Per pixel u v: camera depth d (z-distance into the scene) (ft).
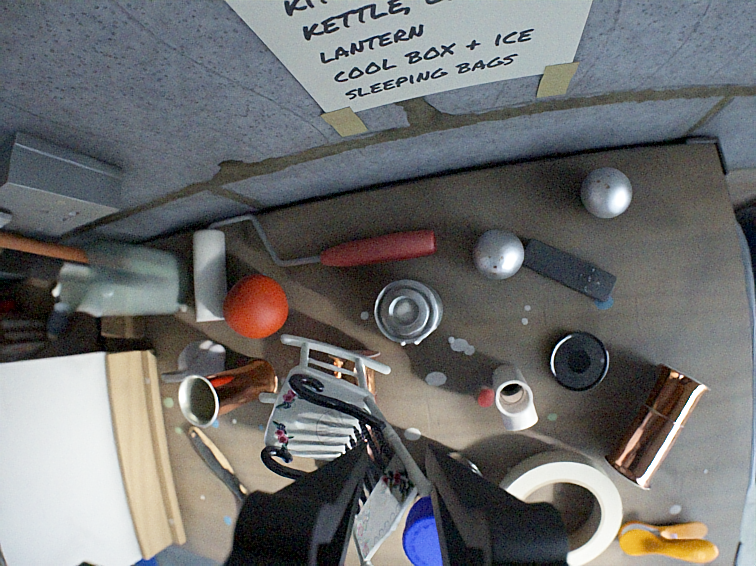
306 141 0.802
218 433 1.228
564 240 0.943
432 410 1.015
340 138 0.808
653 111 0.723
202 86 0.539
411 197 1.079
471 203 1.025
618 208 0.808
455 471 0.363
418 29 0.464
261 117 0.671
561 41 0.489
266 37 0.445
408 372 1.044
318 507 0.244
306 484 0.318
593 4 0.409
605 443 0.865
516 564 0.209
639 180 0.887
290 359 1.158
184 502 1.266
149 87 0.507
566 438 0.899
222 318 1.177
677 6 0.380
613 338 0.885
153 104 0.555
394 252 0.998
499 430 0.956
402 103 0.683
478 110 0.730
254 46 0.469
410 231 1.007
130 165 0.763
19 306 1.735
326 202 1.160
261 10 0.393
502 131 0.837
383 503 0.405
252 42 0.460
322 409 0.523
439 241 1.045
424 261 1.054
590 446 0.877
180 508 1.272
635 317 0.871
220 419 1.228
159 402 1.316
